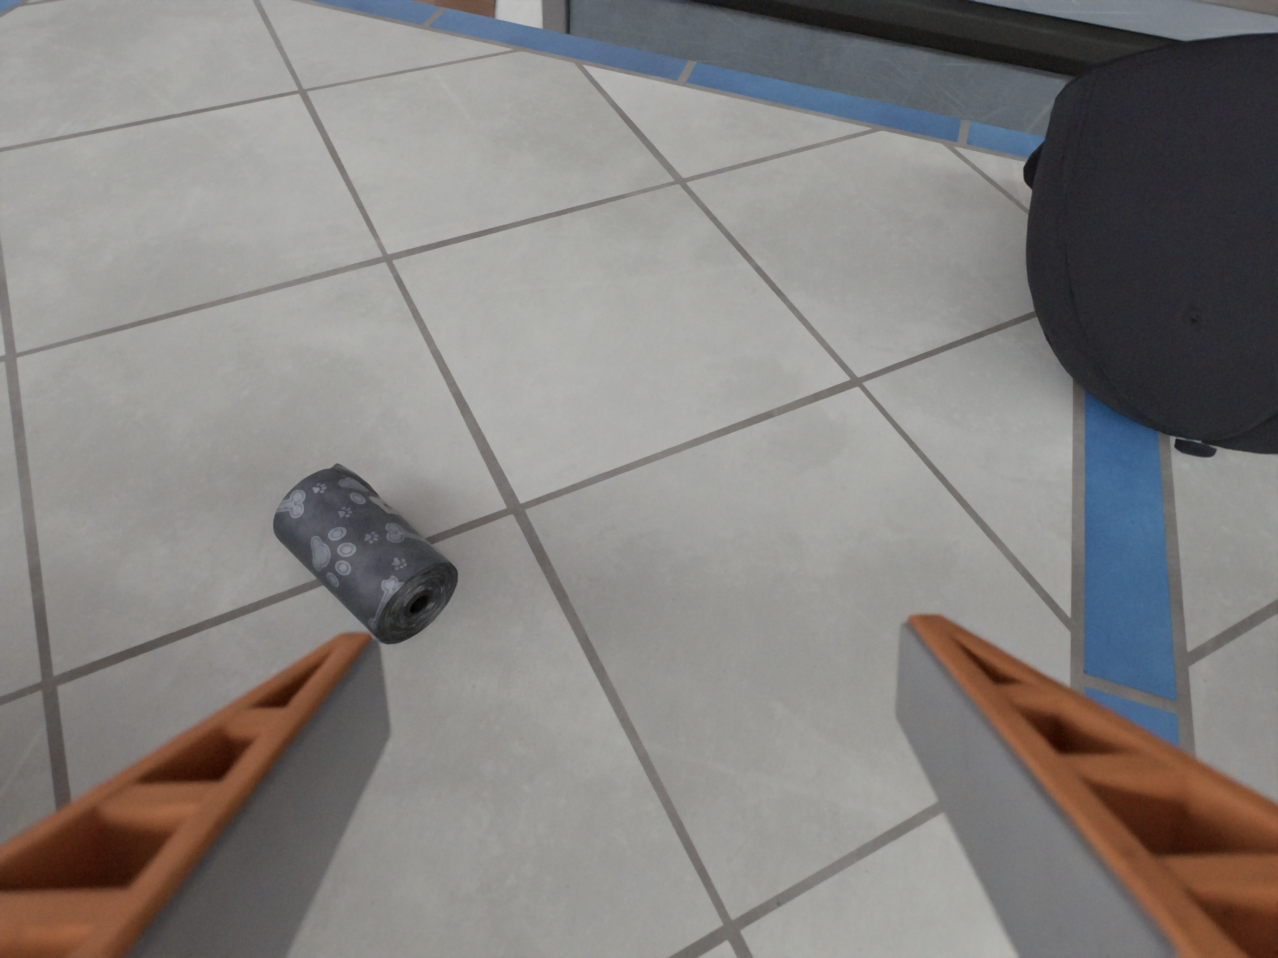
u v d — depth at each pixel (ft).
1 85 1.655
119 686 0.956
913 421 1.263
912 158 1.681
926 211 1.578
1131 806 0.231
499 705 0.967
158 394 1.213
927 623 0.335
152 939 0.184
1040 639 1.057
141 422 1.181
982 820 0.264
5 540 1.058
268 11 1.887
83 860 0.226
